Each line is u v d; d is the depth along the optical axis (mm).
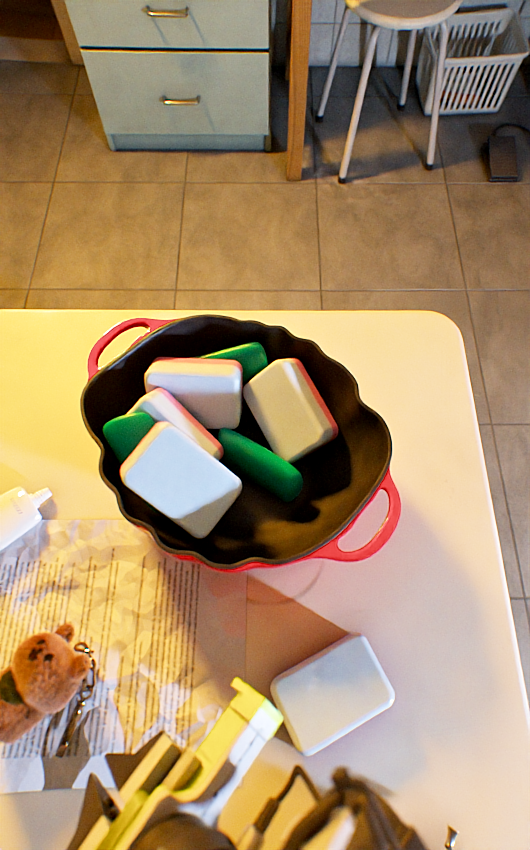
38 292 1555
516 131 1860
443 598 499
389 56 1972
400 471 550
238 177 1756
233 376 499
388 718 457
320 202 1713
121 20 1434
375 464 485
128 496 489
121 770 338
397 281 1584
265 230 1662
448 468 552
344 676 442
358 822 251
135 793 297
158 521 492
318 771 441
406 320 629
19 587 499
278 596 498
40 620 487
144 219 1676
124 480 432
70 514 529
